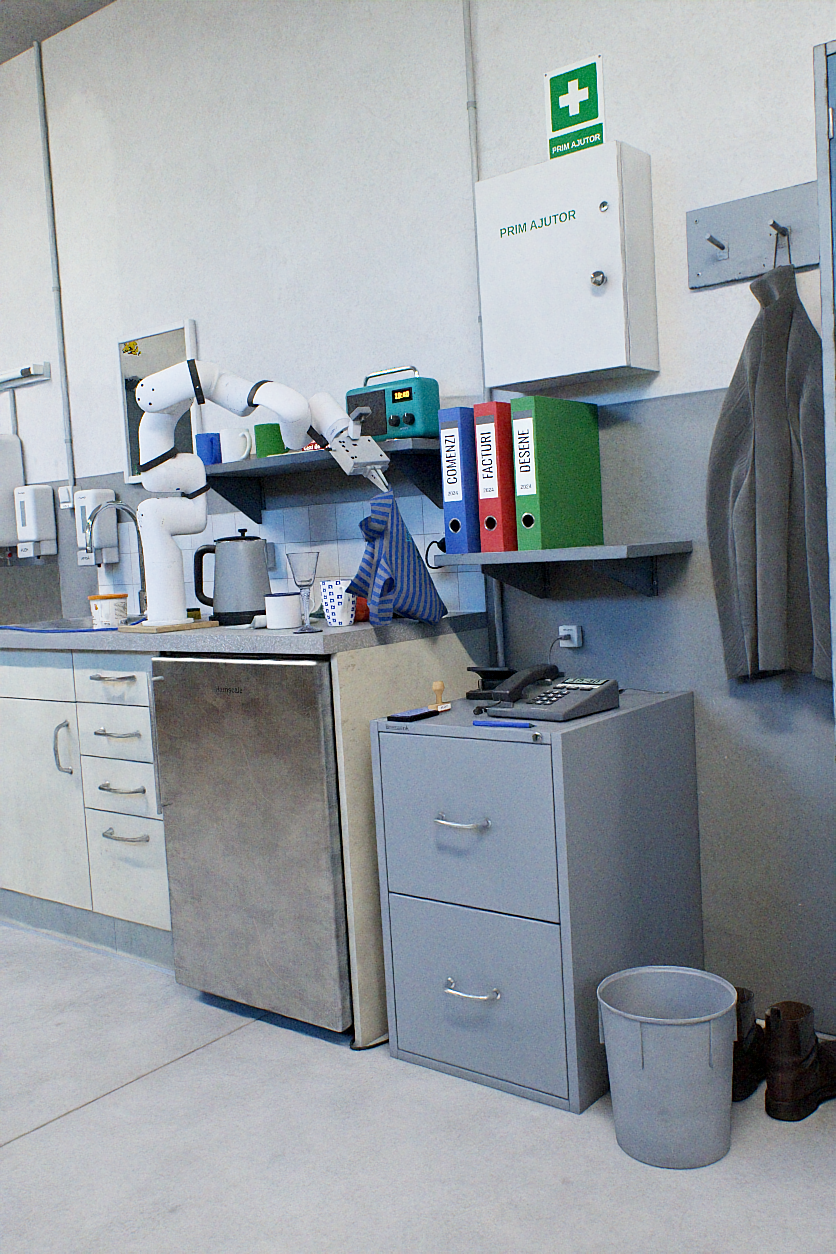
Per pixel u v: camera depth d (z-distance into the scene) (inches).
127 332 141.96
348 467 100.82
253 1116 86.64
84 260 145.93
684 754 97.48
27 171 151.68
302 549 126.27
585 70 99.79
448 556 99.52
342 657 95.40
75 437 150.61
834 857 92.71
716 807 98.74
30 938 130.99
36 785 124.56
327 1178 77.52
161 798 111.18
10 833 128.75
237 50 125.73
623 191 93.19
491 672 101.81
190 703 104.70
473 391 110.45
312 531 125.07
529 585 105.23
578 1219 71.22
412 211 112.97
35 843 125.76
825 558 86.88
